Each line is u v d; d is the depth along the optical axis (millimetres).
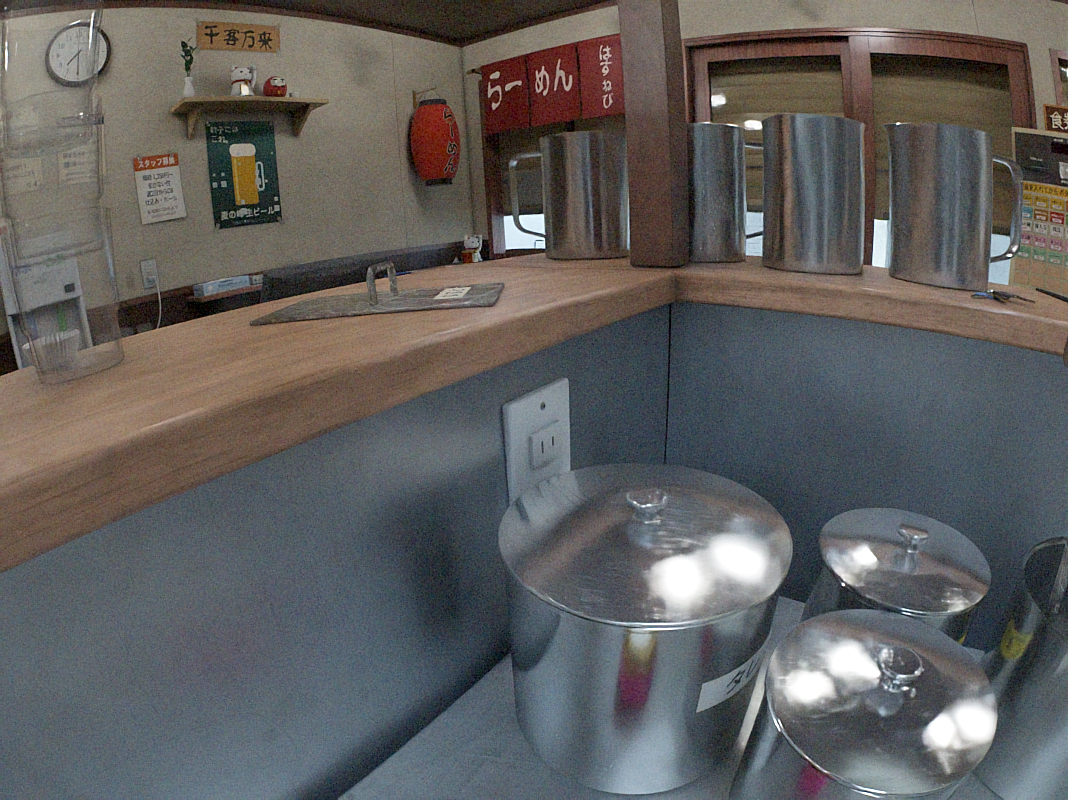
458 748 312
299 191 2529
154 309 2089
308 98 2239
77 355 335
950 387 386
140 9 1622
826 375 459
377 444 276
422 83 2956
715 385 535
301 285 1397
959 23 1456
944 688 184
